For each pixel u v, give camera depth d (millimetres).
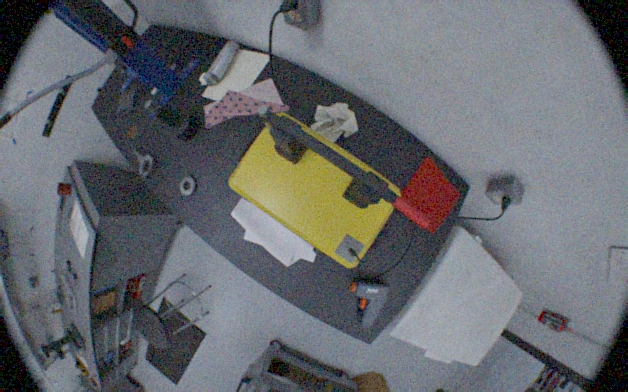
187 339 1388
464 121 343
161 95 543
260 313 1410
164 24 543
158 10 413
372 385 1197
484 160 390
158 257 1250
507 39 115
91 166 722
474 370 1371
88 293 521
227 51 489
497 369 1360
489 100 243
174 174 534
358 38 325
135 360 1380
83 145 635
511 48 122
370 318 484
